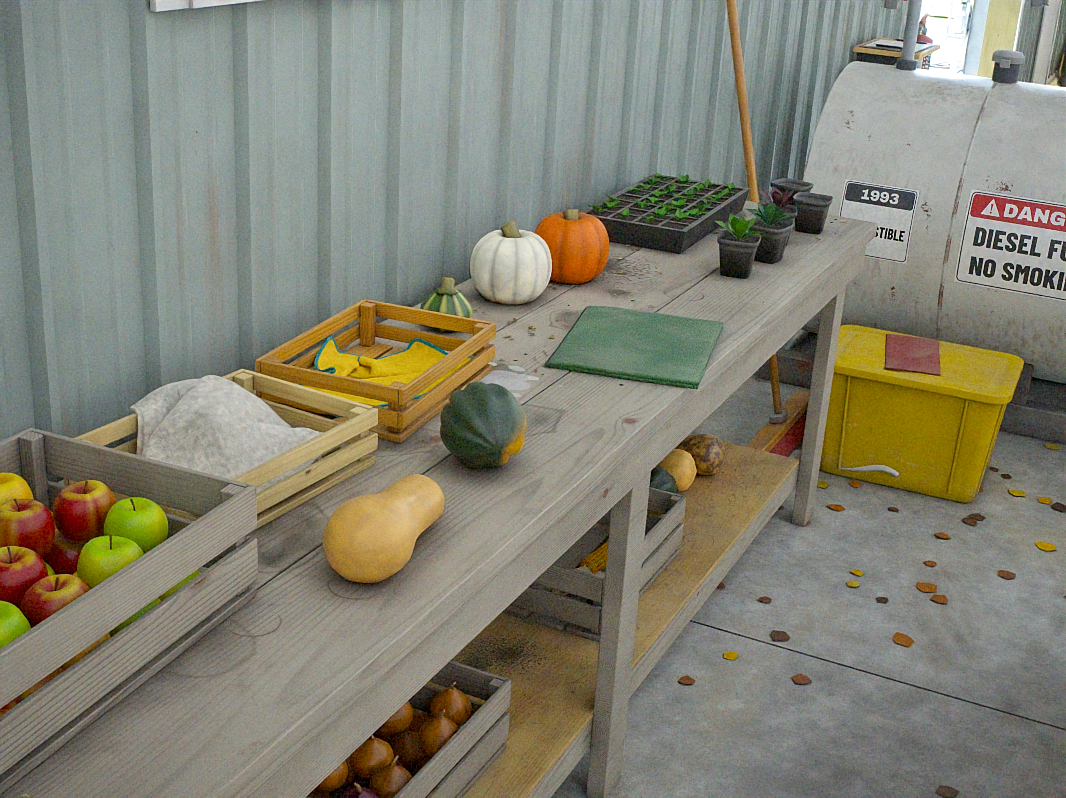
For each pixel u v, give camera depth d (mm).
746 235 3033
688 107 3995
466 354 2294
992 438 3990
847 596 3506
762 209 3178
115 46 1899
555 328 2664
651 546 3027
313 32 2306
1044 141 4273
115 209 1966
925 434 4019
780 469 3723
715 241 3330
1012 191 4256
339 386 2125
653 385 2413
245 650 1564
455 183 2832
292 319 2434
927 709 3054
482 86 2878
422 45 2628
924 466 4061
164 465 1656
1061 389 5012
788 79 4912
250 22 2122
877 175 4421
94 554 1465
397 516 1692
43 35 1778
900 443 4063
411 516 1731
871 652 3263
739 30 4305
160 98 2004
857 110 4515
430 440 2137
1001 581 3626
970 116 4394
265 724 1437
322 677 1523
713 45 4117
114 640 1422
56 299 1903
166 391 1984
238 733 1420
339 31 2373
